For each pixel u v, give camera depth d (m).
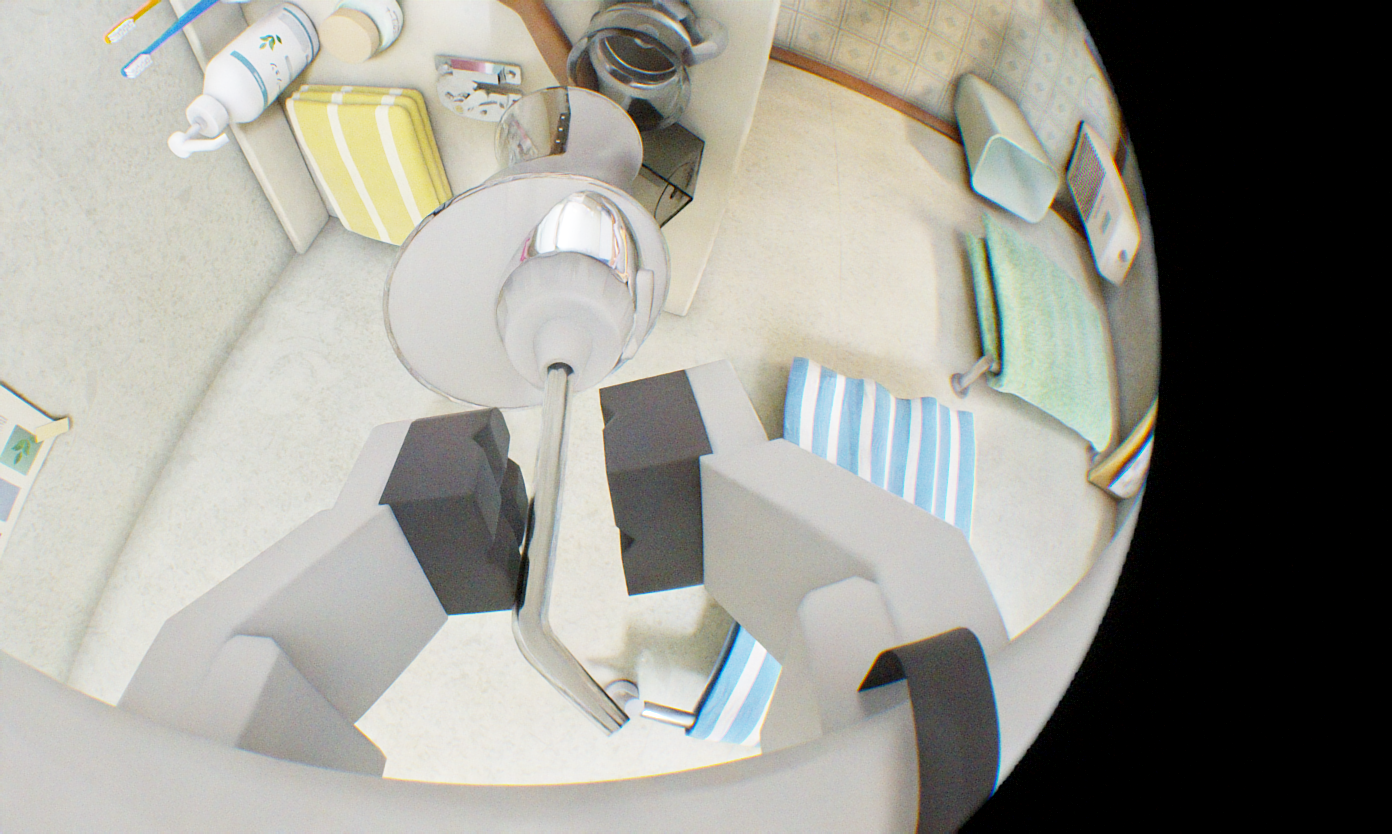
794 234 0.706
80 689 0.497
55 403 0.461
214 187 0.597
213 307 0.663
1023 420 0.493
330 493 0.612
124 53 0.407
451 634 0.521
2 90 0.301
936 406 0.458
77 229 0.436
